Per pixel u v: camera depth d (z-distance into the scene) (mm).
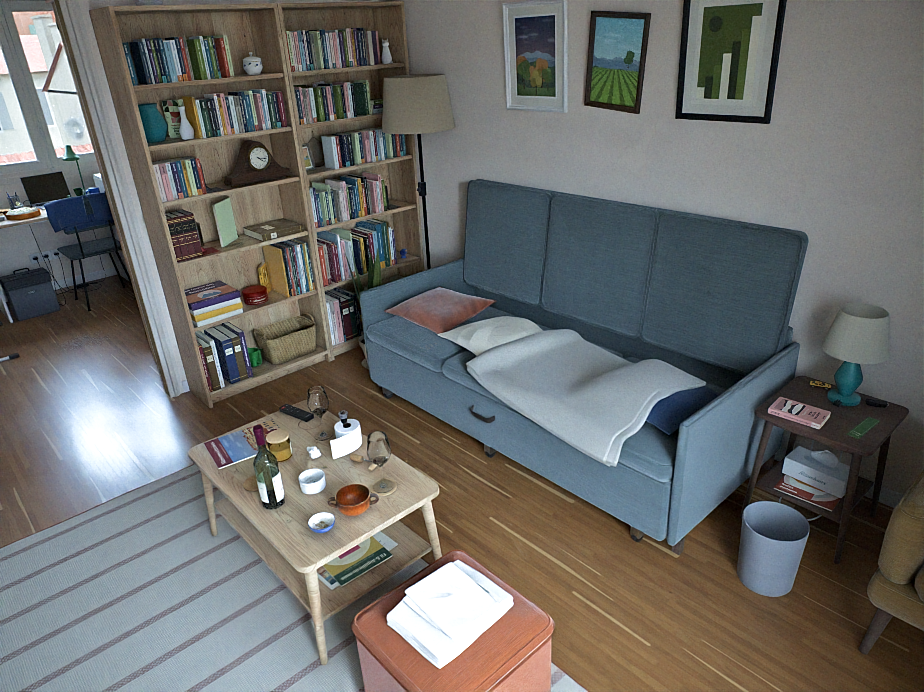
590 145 3167
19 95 5119
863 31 2203
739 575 2341
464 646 1655
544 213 3366
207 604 2366
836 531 2540
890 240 2347
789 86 2427
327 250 3959
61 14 2953
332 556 1974
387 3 3664
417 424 3401
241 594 2401
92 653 2199
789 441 2741
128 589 2453
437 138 3974
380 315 3609
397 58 3899
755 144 2587
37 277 5027
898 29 2131
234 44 3454
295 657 2143
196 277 3684
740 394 2402
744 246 2625
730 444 2476
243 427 2651
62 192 5446
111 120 3196
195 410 3654
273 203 3863
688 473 2288
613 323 3173
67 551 2659
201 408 3671
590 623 2209
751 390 2463
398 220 4434
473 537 2616
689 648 2100
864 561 2394
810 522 2592
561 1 2995
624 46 2849
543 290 3475
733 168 2684
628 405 2479
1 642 2260
